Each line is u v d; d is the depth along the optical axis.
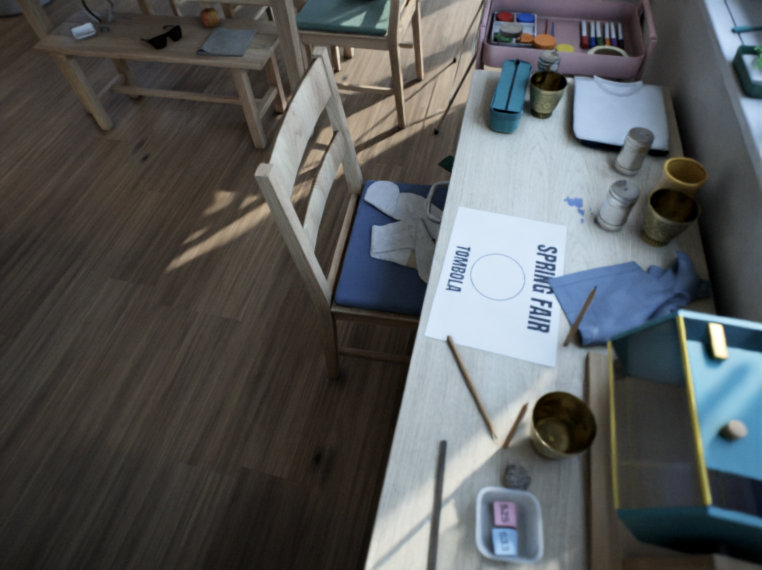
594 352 0.763
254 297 1.743
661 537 0.536
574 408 0.663
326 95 1.146
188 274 1.826
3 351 1.667
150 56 1.978
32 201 2.134
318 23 1.998
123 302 1.765
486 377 0.763
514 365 0.773
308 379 1.537
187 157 2.250
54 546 1.284
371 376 1.530
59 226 2.027
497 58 1.300
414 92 2.451
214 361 1.596
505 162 1.063
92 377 1.586
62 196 2.141
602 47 1.309
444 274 0.889
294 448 1.407
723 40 0.908
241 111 2.445
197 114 2.455
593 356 0.759
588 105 1.119
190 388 1.542
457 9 2.962
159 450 1.426
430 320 0.832
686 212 0.869
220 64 1.924
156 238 1.949
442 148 2.175
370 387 1.508
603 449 0.672
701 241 0.899
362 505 1.302
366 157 2.169
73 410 1.519
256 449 1.411
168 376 1.572
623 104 1.122
